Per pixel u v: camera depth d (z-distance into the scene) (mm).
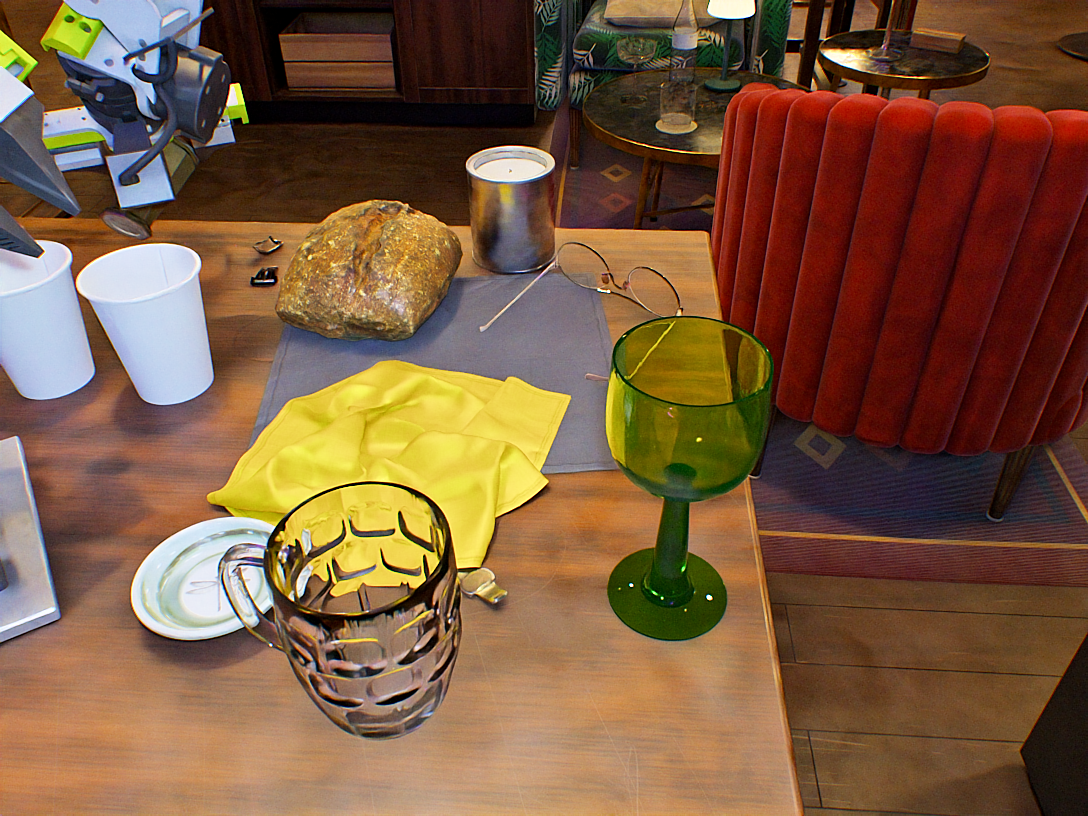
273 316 824
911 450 1464
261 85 3195
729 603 550
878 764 1264
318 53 3178
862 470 1747
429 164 2992
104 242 947
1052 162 1151
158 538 601
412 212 830
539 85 2739
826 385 1457
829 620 1465
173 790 459
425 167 2972
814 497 1689
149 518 616
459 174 2922
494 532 601
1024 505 1664
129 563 584
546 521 609
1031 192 1179
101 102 709
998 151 1152
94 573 577
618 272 880
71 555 590
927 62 2114
